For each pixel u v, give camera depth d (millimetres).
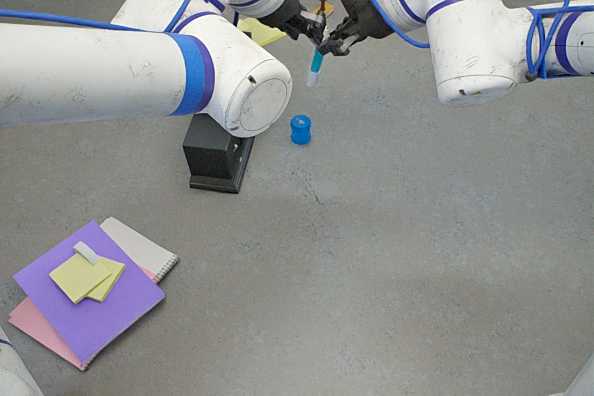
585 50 699
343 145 1305
